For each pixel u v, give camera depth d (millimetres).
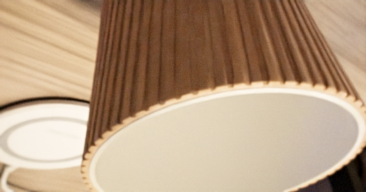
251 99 235
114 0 187
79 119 336
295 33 157
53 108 320
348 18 301
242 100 237
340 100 151
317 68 151
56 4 255
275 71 140
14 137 344
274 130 223
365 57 341
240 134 231
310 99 208
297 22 165
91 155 158
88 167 165
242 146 228
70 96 328
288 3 172
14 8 253
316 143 205
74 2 255
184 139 230
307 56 150
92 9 261
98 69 174
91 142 154
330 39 317
